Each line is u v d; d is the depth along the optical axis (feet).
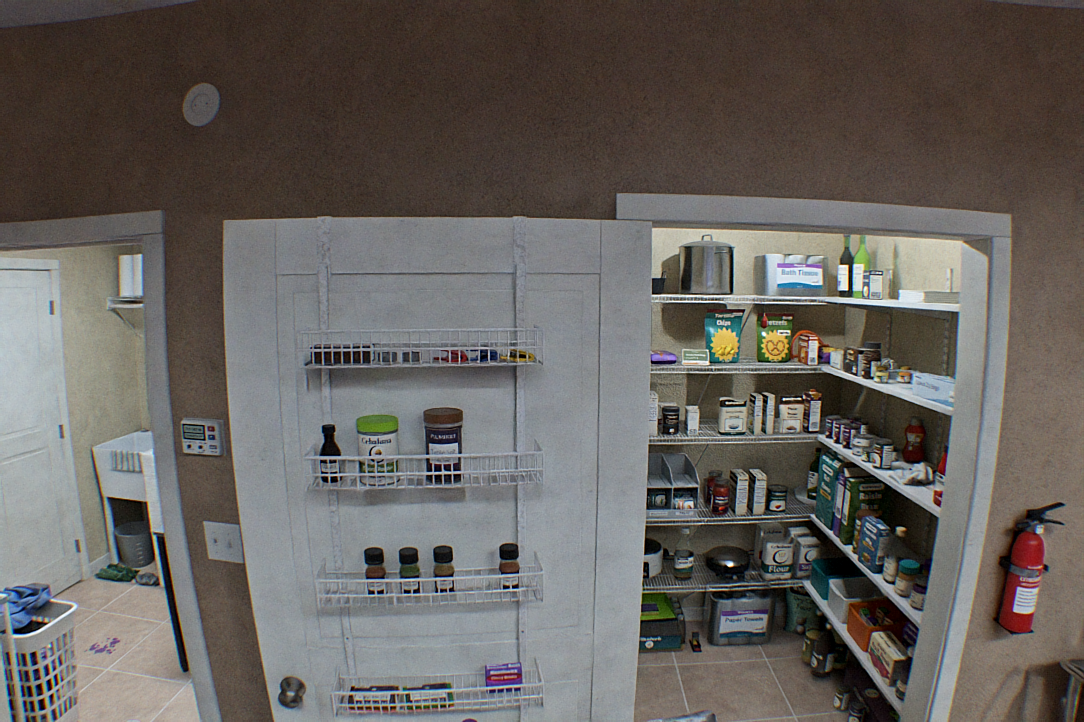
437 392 4.095
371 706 3.841
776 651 9.346
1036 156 4.304
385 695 3.986
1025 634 4.674
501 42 4.404
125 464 11.017
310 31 4.439
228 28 4.454
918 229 4.360
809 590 8.756
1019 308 4.424
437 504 4.159
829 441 8.494
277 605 4.002
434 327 4.055
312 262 3.866
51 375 10.117
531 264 4.123
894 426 8.204
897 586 6.214
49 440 10.008
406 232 3.959
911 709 5.034
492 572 4.271
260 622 3.988
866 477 7.819
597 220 4.176
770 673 8.727
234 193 4.574
